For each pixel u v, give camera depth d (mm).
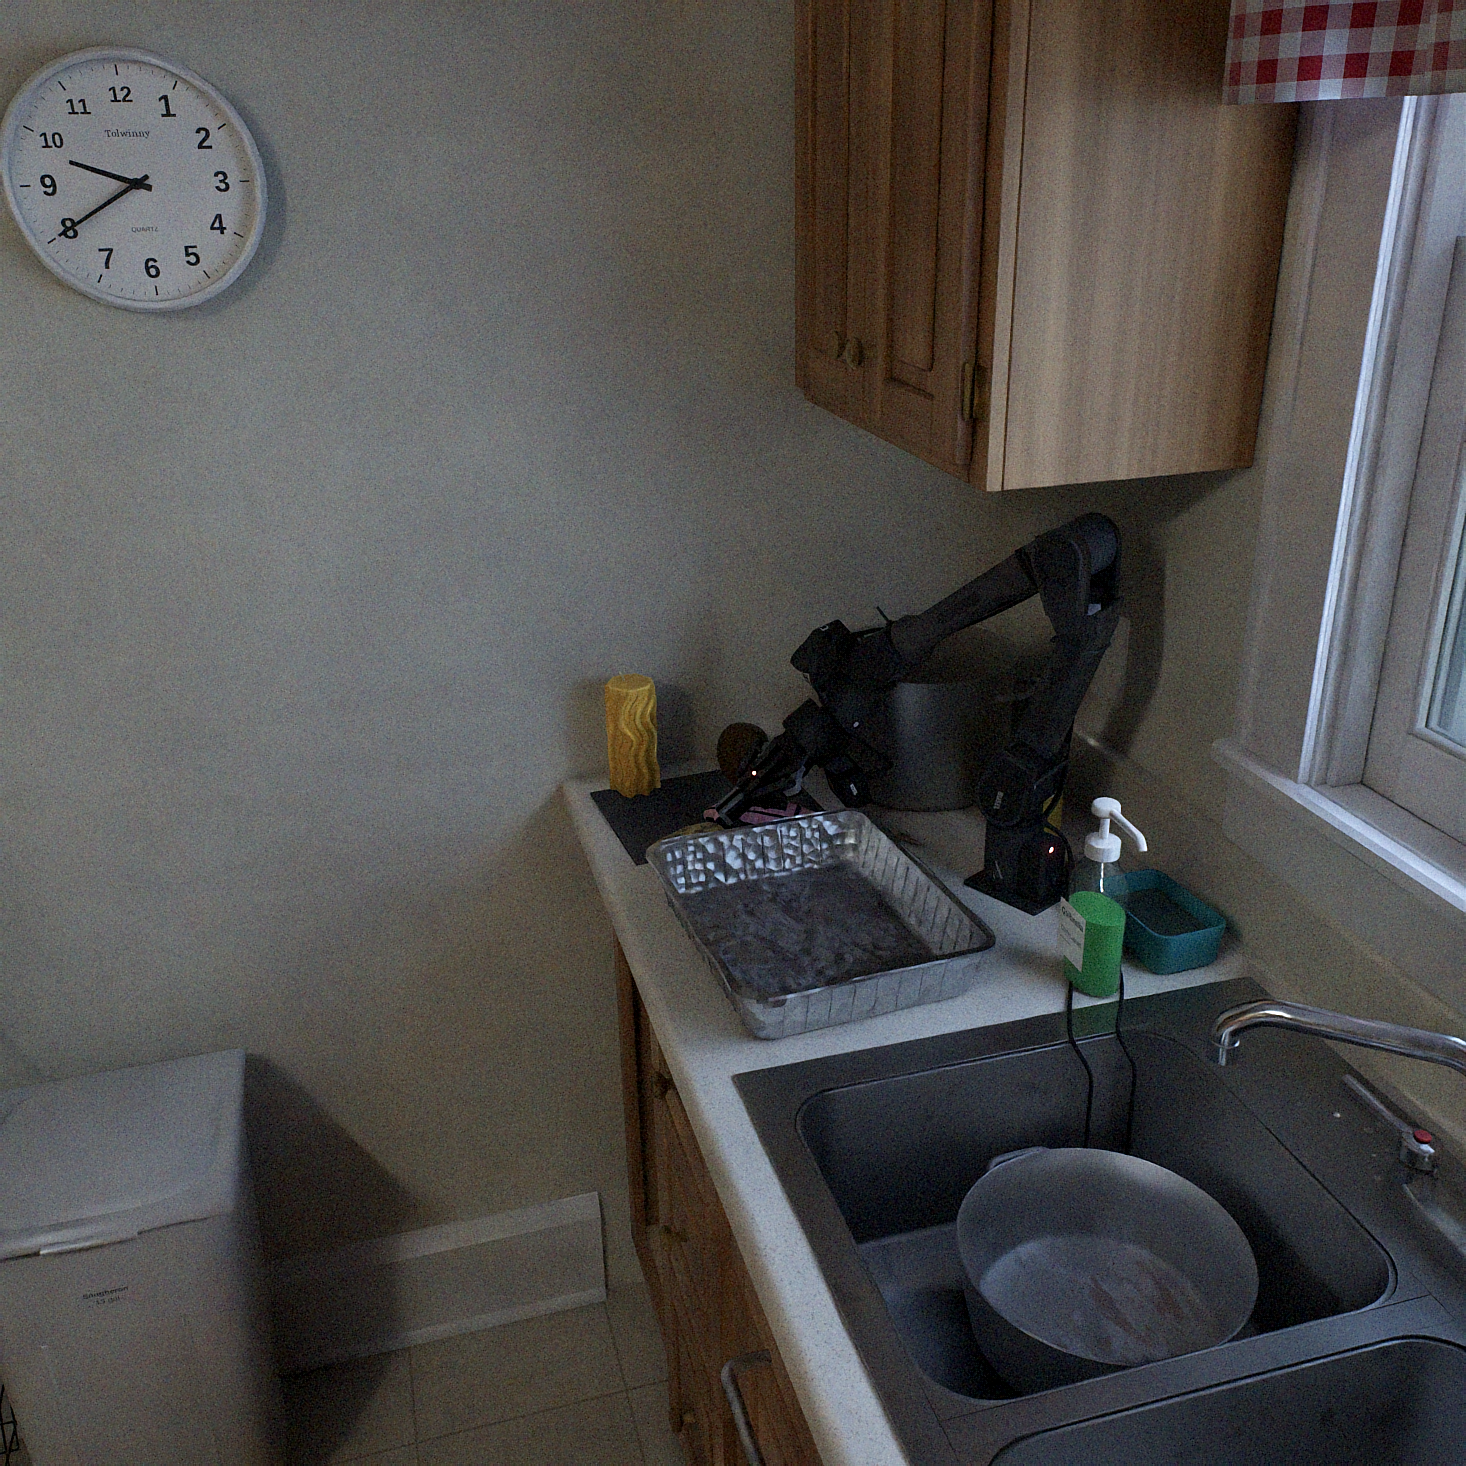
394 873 1885
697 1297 1606
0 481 1577
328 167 1549
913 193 1342
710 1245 1459
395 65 1530
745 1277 1306
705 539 1829
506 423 1704
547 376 1697
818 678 1652
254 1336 1739
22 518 1597
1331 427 1259
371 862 1870
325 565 1708
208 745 1752
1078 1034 1334
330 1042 1954
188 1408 1705
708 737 1938
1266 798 1414
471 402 1684
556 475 1744
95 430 1583
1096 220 1245
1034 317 1263
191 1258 1620
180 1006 1872
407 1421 2038
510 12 1542
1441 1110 1217
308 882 1856
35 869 1751
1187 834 1546
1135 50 1199
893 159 1388
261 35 1486
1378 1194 1131
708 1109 1248
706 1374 1589
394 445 1678
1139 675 1641
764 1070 1293
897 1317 1248
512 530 1755
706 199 1671
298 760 1790
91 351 1553
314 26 1496
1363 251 1194
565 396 1711
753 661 1914
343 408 1646
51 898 1770
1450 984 1199
